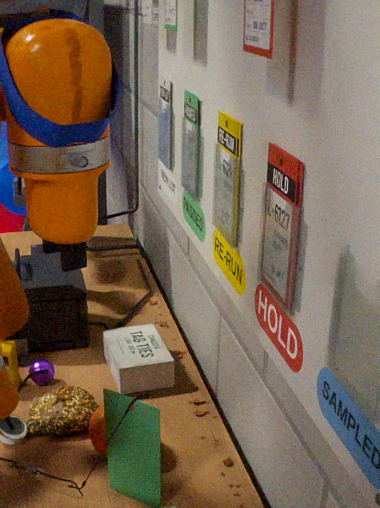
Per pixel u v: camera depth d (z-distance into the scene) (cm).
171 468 90.0
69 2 165.8
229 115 84.3
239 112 81.4
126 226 176.2
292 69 64.0
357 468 57.4
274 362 77.2
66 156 46.3
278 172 68.9
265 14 58.5
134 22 147.5
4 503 82.3
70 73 43.8
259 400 89.2
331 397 62.2
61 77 43.7
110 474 84.8
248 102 77.8
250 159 79.2
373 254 52.2
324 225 60.8
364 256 53.7
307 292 66.1
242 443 98.5
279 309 74.2
